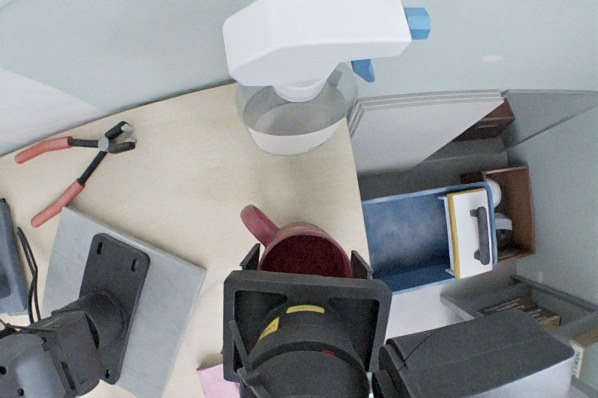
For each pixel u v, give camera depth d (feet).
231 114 1.127
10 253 1.088
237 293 0.643
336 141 1.145
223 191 1.158
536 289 3.395
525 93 1.724
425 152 2.885
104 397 1.248
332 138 1.143
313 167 1.154
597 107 2.058
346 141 1.145
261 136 0.785
